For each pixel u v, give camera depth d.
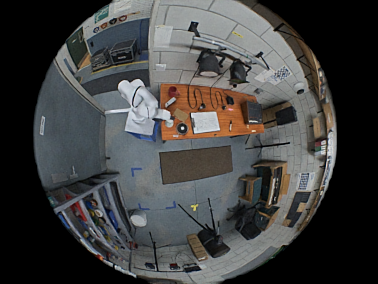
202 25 0.362
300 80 0.540
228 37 0.444
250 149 2.271
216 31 0.405
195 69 0.865
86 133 0.966
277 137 1.817
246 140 2.275
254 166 2.056
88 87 1.543
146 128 1.017
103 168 1.355
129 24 0.912
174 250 1.232
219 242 0.687
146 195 1.596
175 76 0.955
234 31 0.365
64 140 0.472
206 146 2.002
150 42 0.472
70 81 0.436
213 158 1.992
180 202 1.713
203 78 1.018
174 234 1.523
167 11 0.222
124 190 1.508
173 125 0.993
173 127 0.990
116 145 1.614
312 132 0.719
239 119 1.198
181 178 1.793
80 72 1.449
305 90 0.669
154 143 1.789
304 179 0.774
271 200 1.336
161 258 0.840
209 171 1.933
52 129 0.246
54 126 0.282
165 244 1.391
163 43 0.516
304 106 0.885
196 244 1.203
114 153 1.581
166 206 1.639
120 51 1.384
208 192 1.866
